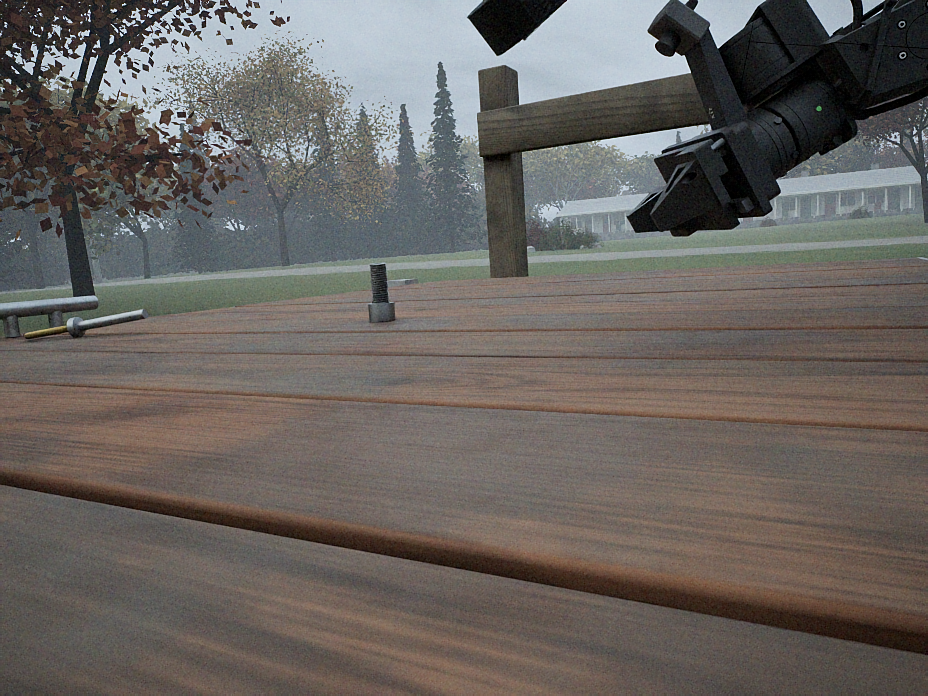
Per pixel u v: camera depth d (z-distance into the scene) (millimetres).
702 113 1791
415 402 321
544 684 104
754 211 499
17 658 121
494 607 128
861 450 201
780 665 105
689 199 491
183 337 729
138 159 9196
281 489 201
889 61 480
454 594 134
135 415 325
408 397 327
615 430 241
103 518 190
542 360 410
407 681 107
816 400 267
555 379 347
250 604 135
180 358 542
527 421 263
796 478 182
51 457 257
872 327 461
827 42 491
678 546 146
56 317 943
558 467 204
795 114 507
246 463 231
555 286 1242
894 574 128
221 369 464
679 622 119
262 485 206
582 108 1938
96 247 44224
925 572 128
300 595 138
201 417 311
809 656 107
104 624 131
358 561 151
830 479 179
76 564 160
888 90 482
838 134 523
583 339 496
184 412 324
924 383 283
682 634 115
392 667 111
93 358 583
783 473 186
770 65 508
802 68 513
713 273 1317
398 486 197
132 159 10003
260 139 41075
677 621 119
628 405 280
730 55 518
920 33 473
